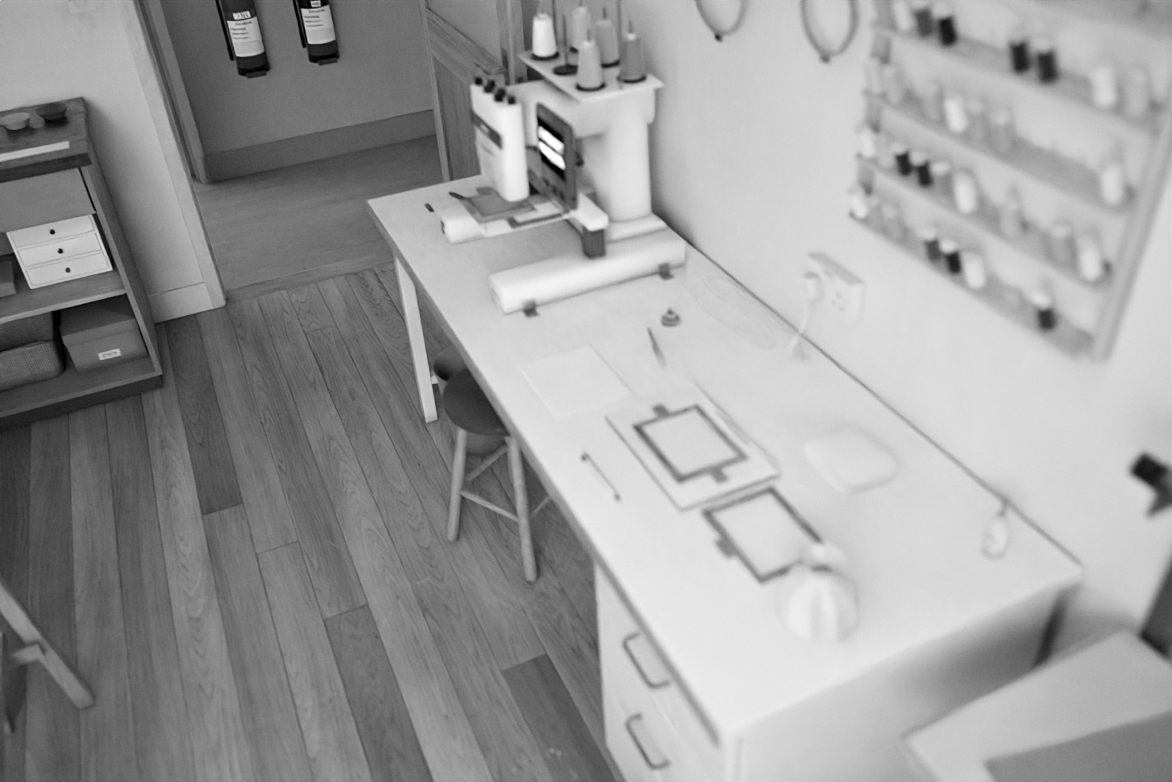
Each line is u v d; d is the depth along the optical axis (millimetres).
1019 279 1499
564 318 2209
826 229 1929
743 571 1562
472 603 2567
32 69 3198
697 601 1516
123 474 3071
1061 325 1414
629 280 2333
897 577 1535
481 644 2455
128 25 3237
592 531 1652
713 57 2132
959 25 1463
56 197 2916
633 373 2021
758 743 1404
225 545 2789
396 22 4897
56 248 3182
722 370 2014
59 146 2915
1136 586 1457
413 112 5178
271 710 2325
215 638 2512
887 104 1580
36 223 2931
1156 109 1180
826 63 1702
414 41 4984
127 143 3441
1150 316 1302
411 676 2386
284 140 4958
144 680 2414
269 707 2332
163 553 2776
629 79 2144
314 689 2369
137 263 3676
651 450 1798
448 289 2341
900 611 1480
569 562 2670
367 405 3304
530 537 2546
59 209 2938
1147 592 1440
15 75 3187
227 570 2708
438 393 3341
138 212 3580
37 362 3295
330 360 3539
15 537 2858
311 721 2295
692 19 2167
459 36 3243
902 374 1837
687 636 1462
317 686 2376
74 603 2635
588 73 2089
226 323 3788
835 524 1637
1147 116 1180
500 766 2174
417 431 3174
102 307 3415
